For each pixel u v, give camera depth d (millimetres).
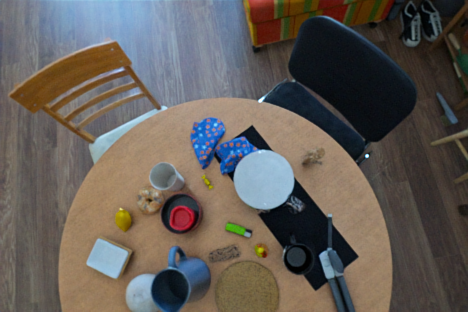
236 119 1049
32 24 2202
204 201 989
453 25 1586
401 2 1742
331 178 965
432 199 1604
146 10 2119
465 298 1471
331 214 932
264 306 882
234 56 1949
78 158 1884
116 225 999
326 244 915
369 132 1148
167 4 2113
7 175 1908
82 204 1030
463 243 1534
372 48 966
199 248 953
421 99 1749
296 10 1566
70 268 979
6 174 1910
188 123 1064
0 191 1885
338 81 1125
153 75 1977
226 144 1011
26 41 2167
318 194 956
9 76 2104
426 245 1551
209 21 2038
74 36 2130
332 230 924
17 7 2262
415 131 1706
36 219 1812
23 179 1888
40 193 1852
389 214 1609
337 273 876
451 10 1806
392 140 1707
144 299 854
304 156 992
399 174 1656
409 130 1711
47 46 2134
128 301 868
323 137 1001
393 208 1614
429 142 1682
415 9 1825
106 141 1373
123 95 1963
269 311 877
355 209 933
